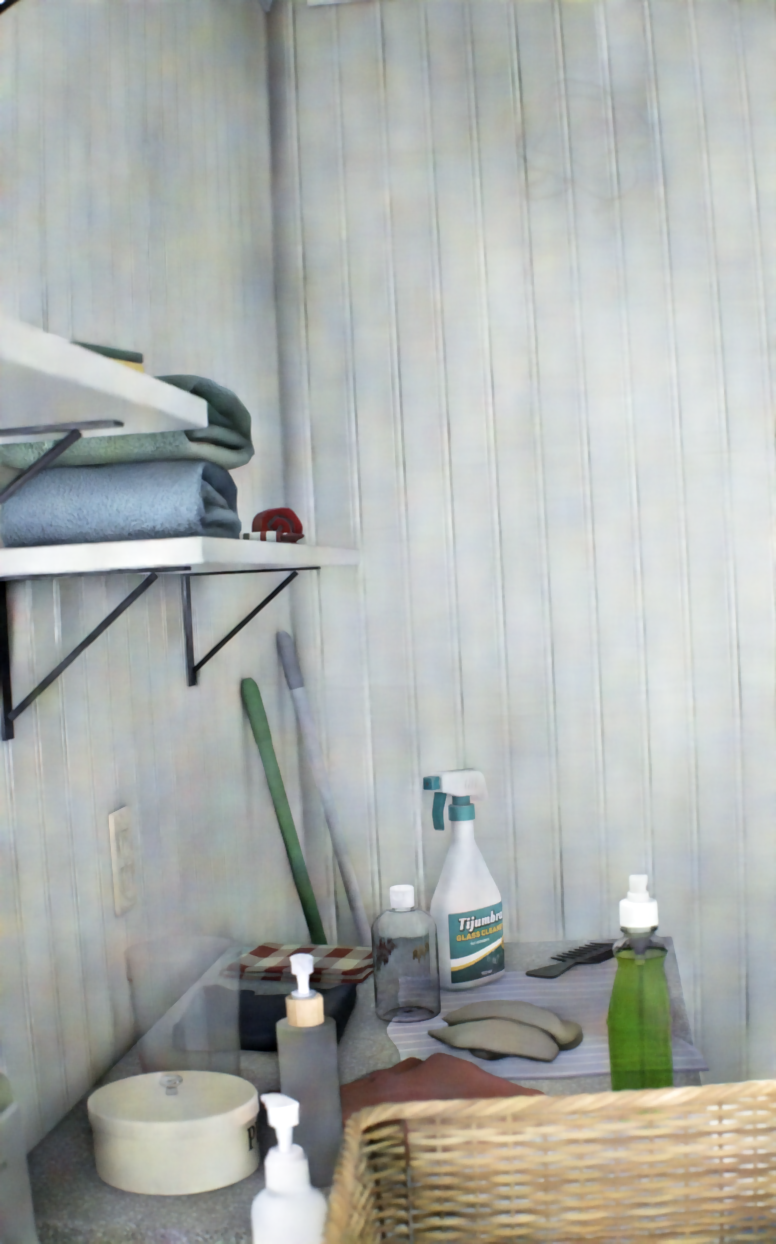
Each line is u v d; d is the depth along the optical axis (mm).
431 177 2781
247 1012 1797
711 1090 980
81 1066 1565
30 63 1536
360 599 2820
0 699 1405
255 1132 1339
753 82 2706
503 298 2773
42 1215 1233
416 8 2774
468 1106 987
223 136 2426
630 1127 983
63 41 1642
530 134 2758
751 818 2749
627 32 2730
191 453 1383
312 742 2685
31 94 1540
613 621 2768
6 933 1392
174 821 1984
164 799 1944
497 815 2803
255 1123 1341
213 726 2215
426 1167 987
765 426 2725
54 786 1547
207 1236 1204
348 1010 1823
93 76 1751
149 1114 1295
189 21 2217
